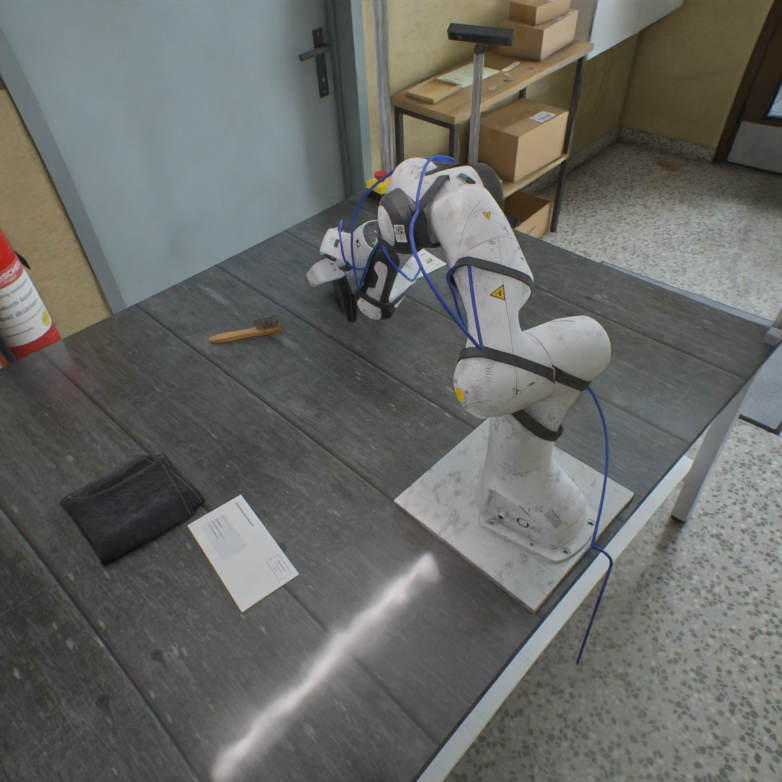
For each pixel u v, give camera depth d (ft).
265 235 8.067
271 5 6.793
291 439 4.493
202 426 4.621
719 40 11.271
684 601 6.099
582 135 12.186
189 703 3.266
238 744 3.123
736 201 11.252
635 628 5.928
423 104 7.777
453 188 3.454
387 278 4.339
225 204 7.435
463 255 3.177
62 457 4.469
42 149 5.477
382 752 3.068
